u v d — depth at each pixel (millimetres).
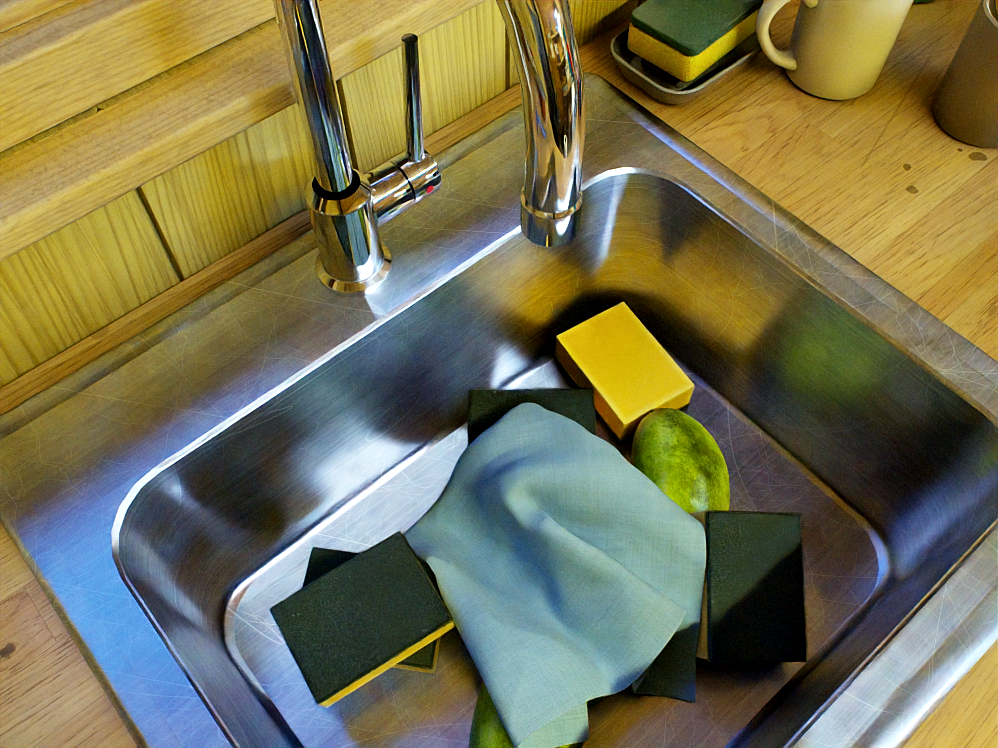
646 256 750
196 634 597
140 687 482
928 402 602
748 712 639
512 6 300
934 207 665
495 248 648
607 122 712
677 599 634
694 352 776
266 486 639
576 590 638
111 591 511
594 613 632
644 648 619
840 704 475
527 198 365
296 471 653
